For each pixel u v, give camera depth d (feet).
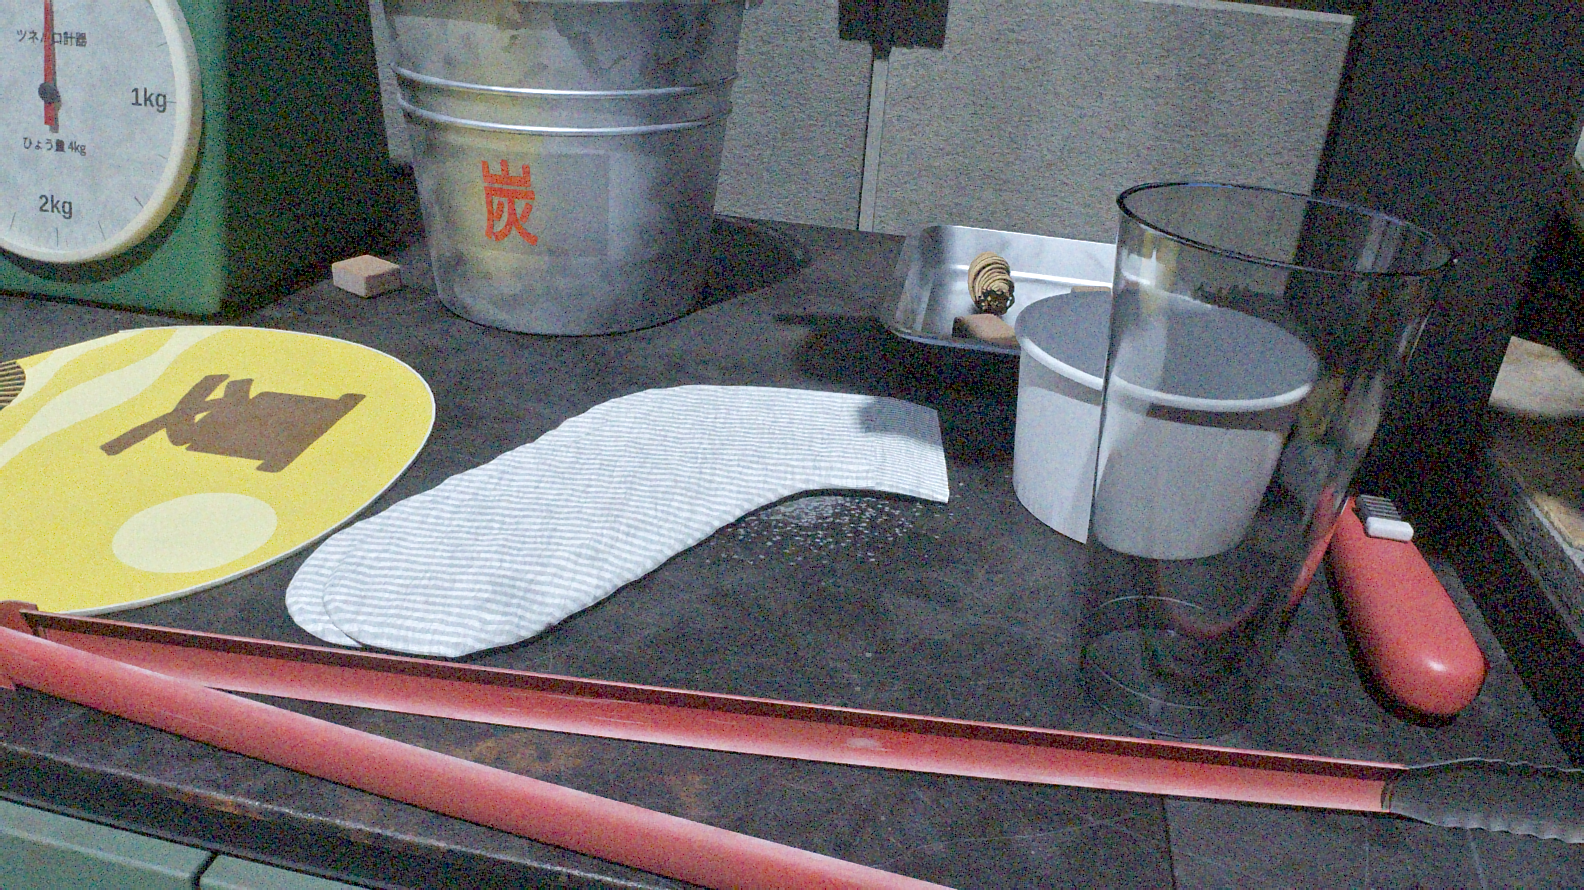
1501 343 1.331
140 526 1.248
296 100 1.907
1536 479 1.289
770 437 1.504
